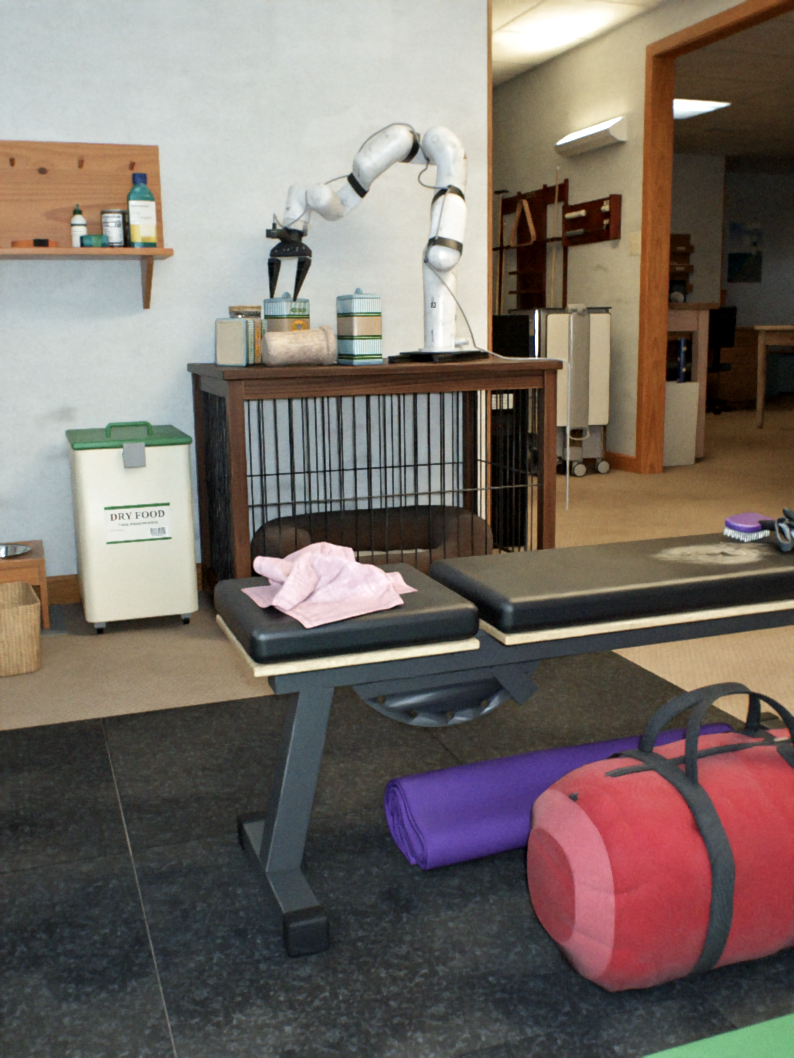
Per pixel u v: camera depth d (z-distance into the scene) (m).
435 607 1.362
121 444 2.700
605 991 1.263
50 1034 1.201
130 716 2.189
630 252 5.492
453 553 3.003
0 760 1.973
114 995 1.270
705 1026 1.197
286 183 3.138
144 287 2.981
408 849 1.583
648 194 5.283
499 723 2.119
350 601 1.382
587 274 5.932
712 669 2.440
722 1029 1.191
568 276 6.137
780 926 1.258
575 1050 1.161
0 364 2.957
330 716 2.172
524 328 3.665
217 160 3.059
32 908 1.465
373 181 3.226
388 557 2.950
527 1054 1.156
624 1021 1.208
